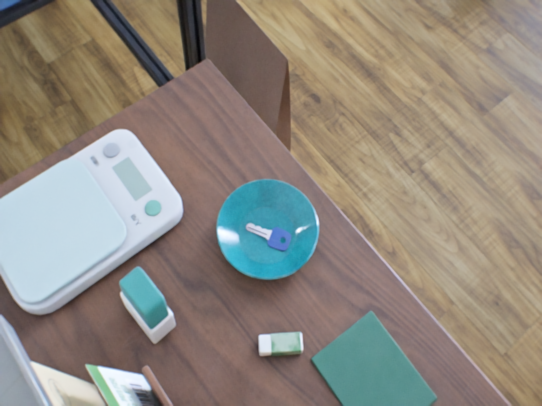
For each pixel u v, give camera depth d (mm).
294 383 571
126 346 582
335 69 1760
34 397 170
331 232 649
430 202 1557
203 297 608
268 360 580
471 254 1490
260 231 638
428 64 1783
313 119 1670
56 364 571
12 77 1700
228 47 1384
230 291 612
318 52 1789
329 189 1564
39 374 444
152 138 699
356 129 1659
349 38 1821
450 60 1794
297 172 684
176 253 630
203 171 680
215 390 565
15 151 1582
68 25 1802
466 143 1651
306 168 1592
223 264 626
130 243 609
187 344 585
